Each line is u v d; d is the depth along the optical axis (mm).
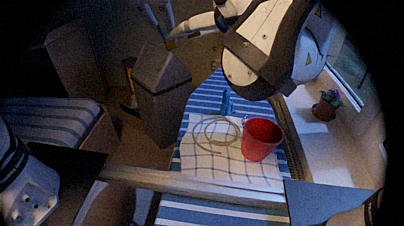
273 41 161
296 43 164
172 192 434
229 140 566
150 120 1494
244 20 177
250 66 179
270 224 395
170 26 420
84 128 1169
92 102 1268
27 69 1471
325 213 363
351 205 373
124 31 1770
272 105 985
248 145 468
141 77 1242
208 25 316
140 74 1250
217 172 485
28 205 315
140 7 380
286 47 159
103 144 1438
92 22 1713
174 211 412
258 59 173
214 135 579
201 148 541
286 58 165
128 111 1973
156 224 392
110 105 2128
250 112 665
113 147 1612
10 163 265
